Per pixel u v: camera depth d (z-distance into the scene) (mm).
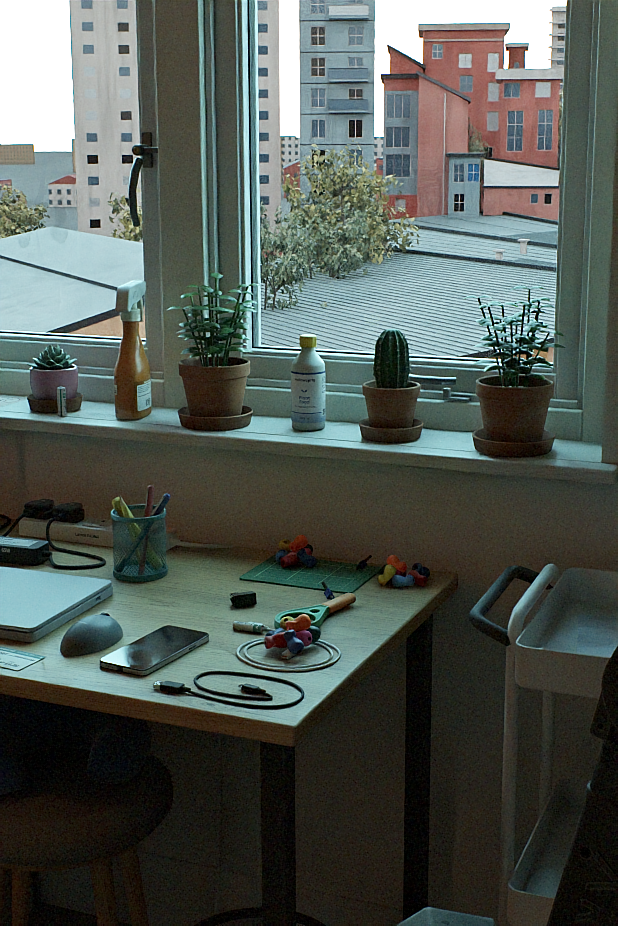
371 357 2291
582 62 2051
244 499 2239
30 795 1989
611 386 1963
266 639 1748
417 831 2130
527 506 2050
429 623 2063
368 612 1911
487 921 295
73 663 1729
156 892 2457
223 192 2327
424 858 2144
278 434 2191
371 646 1782
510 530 2069
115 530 2083
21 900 2189
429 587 2016
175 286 2361
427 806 2135
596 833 675
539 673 1653
